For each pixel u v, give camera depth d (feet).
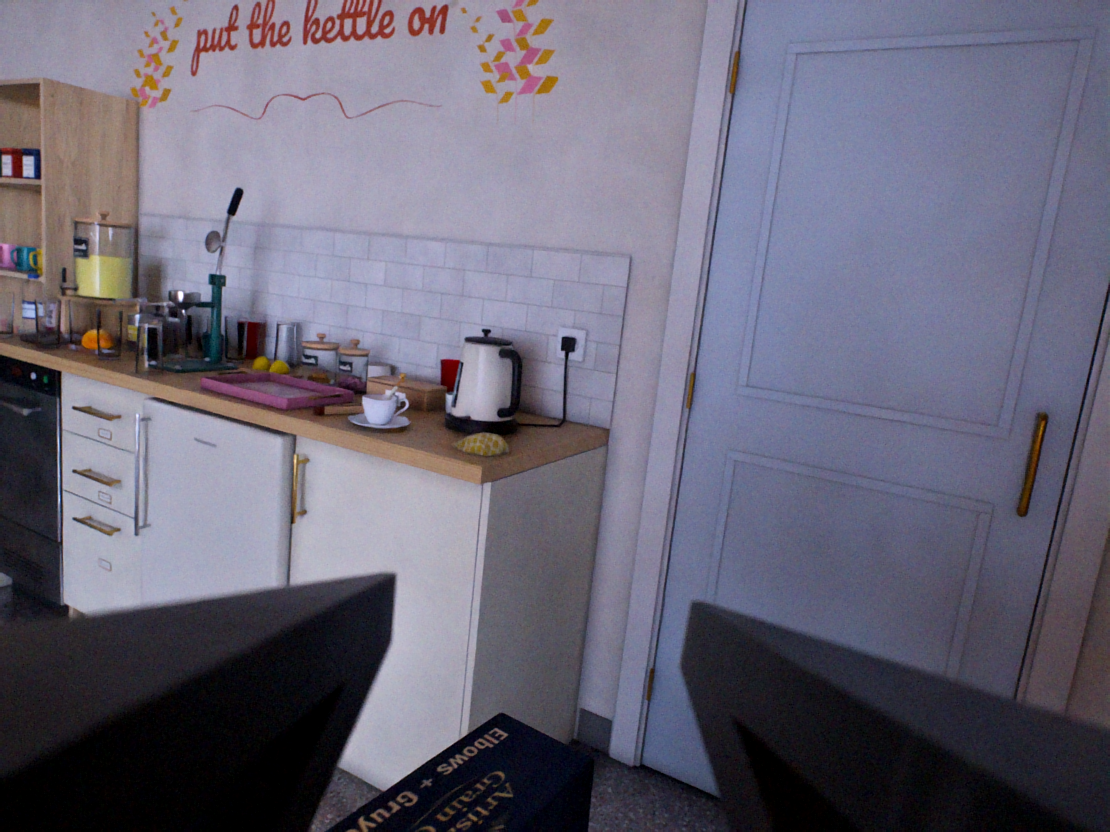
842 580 5.802
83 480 7.595
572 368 6.743
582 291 6.617
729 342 6.054
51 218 8.823
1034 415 5.072
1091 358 4.886
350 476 5.736
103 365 7.169
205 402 6.303
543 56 6.602
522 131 6.784
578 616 6.756
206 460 6.374
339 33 7.724
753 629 0.270
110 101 9.158
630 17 6.178
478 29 6.905
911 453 5.472
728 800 0.269
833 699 0.204
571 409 6.790
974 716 0.182
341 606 0.251
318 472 5.904
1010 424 5.135
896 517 5.565
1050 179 4.891
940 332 5.301
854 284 5.548
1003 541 5.237
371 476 5.628
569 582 6.462
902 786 0.172
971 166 5.109
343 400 6.514
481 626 5.316
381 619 0.306
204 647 0.179
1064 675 5.086
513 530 5.467
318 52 7.895
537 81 6.655
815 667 0.220
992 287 5.119
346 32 7.681
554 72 6.568
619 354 6.521
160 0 9.060
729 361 6.069
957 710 0.186
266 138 8.403
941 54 5.130
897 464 5.526
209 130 8.858
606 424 6.631
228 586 6.397
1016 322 5.070
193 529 6.559
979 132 5.066
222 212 8.889
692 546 6.386
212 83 8.751
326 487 5.877
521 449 5.538
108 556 7.507
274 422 5.906
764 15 5.672
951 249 5.217
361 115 7.688
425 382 6.895
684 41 5.978
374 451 5.411
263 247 8.565
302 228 8.230
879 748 0.181
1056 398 5.001
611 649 6.864
